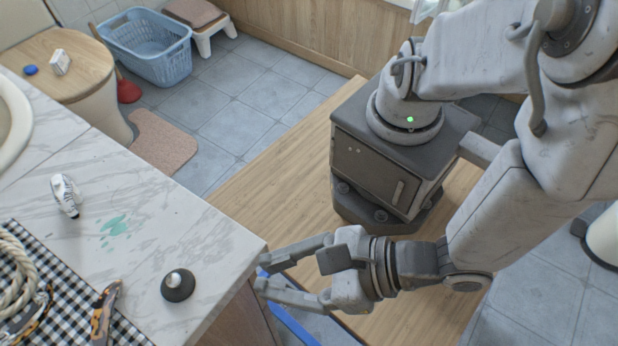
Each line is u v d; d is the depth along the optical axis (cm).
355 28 178.2
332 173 73.6
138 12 203.7
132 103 191.6
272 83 201.7
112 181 60.0
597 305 132.4
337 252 31.1
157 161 167.9
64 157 62.9
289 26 203.0
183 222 55.7
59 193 53.6
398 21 162.2
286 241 69.8
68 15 179.5
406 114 52.1
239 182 77.7
